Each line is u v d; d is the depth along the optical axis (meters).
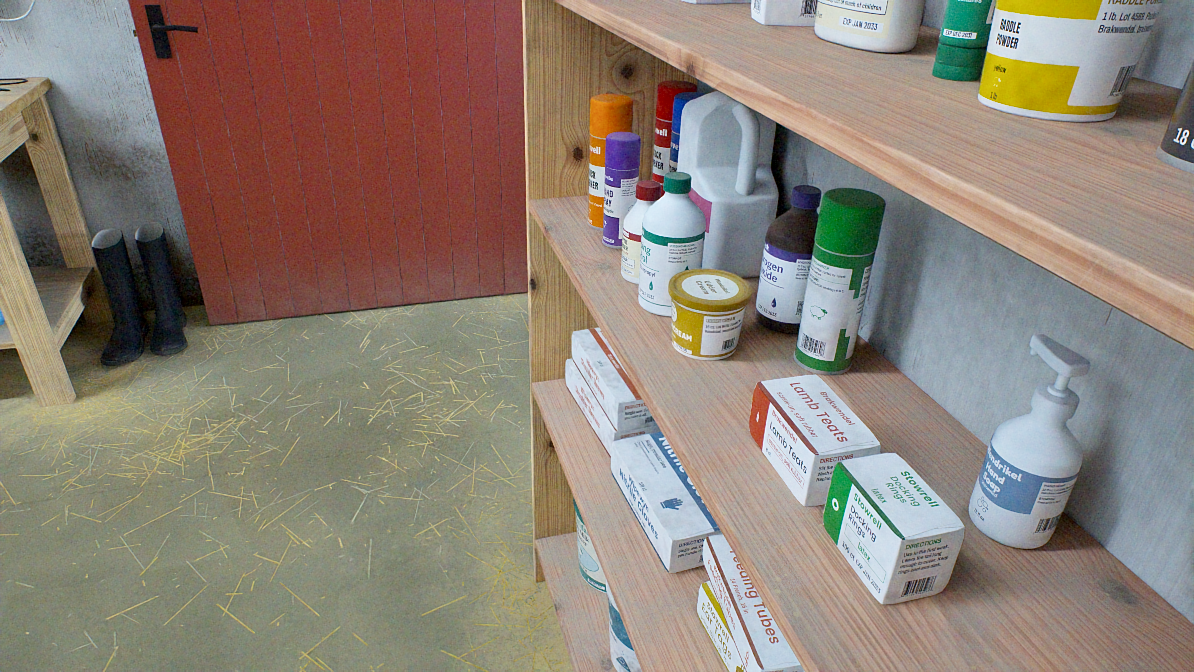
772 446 0.733
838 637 0.571
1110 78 0.446
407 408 2.403
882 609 0.595
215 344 2.704
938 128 0.439
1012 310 0.728
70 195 2.591
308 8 2.405
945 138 0.422
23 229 2.647
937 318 0.828
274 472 2.130
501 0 2.552
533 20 1.212
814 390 0.747
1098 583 0.623
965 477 0.733
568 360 1.498
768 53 0.630
